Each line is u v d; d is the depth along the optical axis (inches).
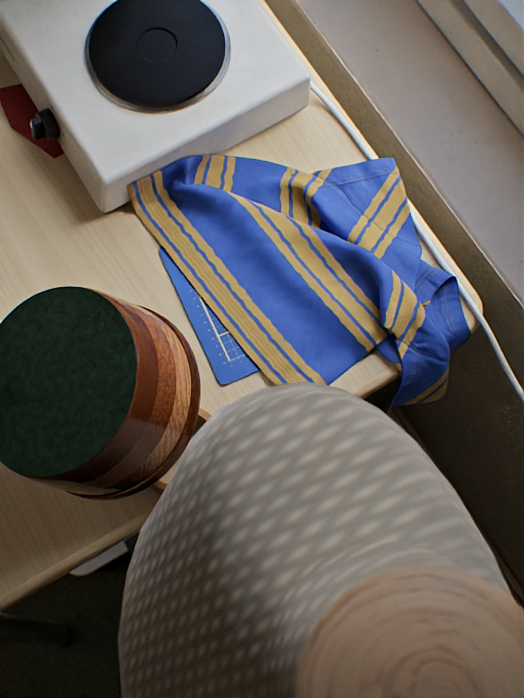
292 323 41.44
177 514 21.71
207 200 42.69
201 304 41.84
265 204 43.12
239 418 21.35
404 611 15.67
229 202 42.51
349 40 48.16
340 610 15.91
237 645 19.17
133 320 34.85
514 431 52.66
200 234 42.74
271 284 41.90
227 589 19.61
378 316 41.27
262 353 41.04
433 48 47.98
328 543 19.24
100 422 33.87
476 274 46.56
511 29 43.68
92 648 71.51
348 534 19.30
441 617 15.63
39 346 35.86
